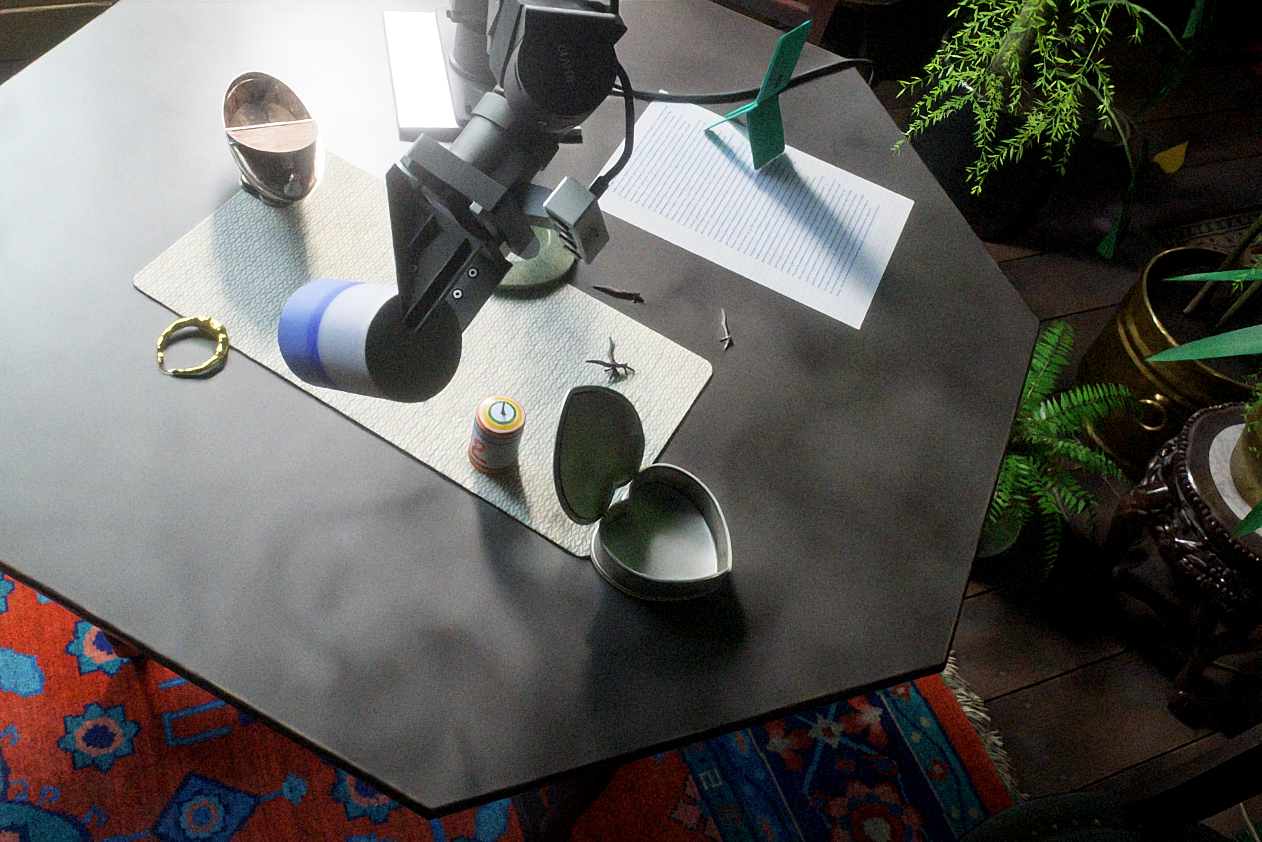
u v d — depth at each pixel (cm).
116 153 113.0
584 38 71.4
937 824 158.9
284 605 87.0
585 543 94.2
